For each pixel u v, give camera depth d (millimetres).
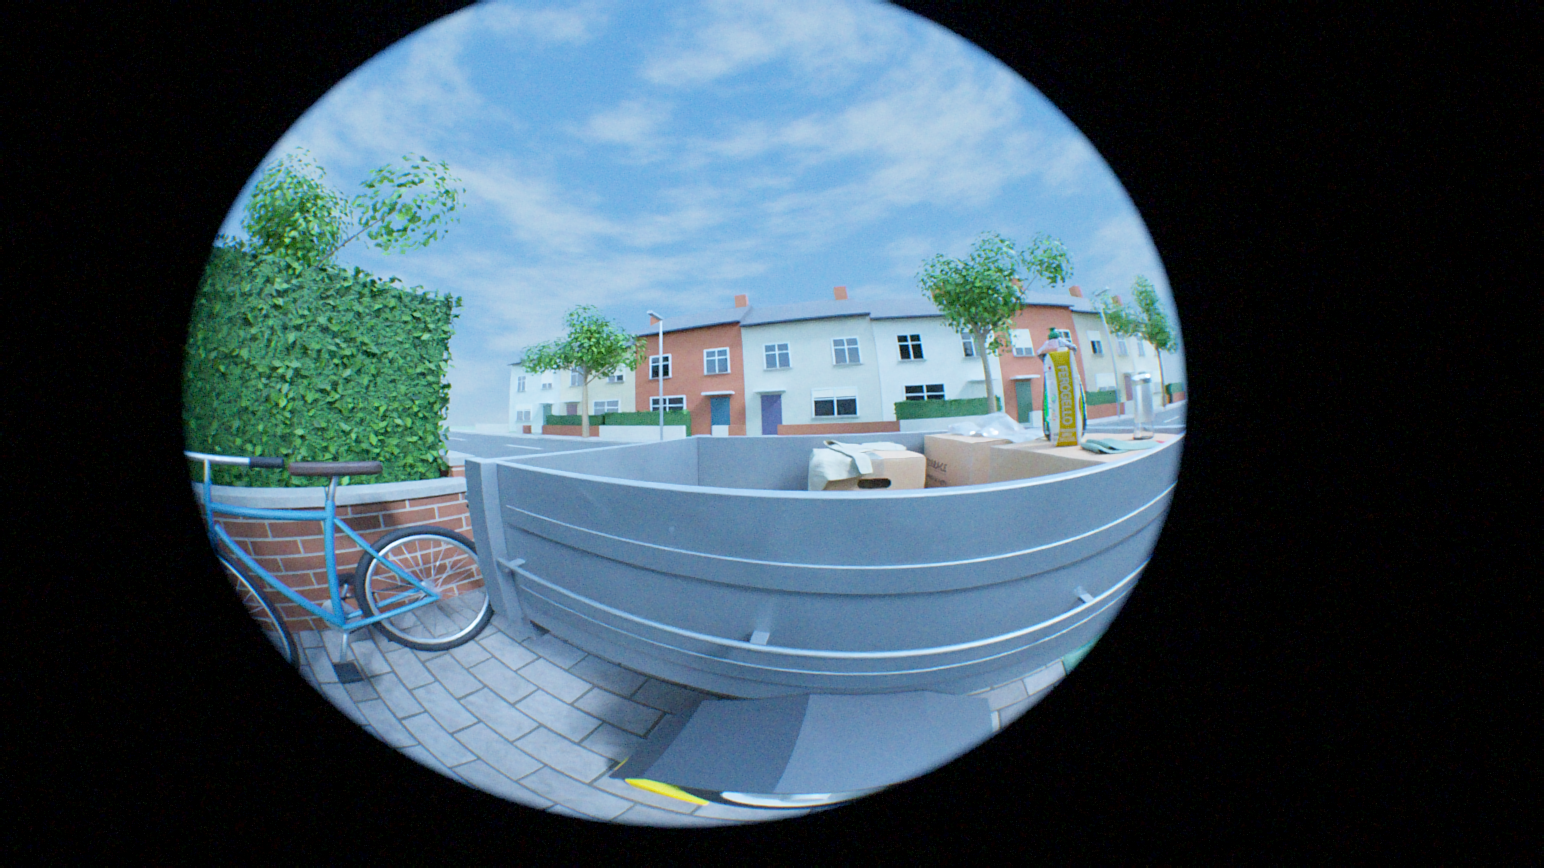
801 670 195
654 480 916
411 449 865
